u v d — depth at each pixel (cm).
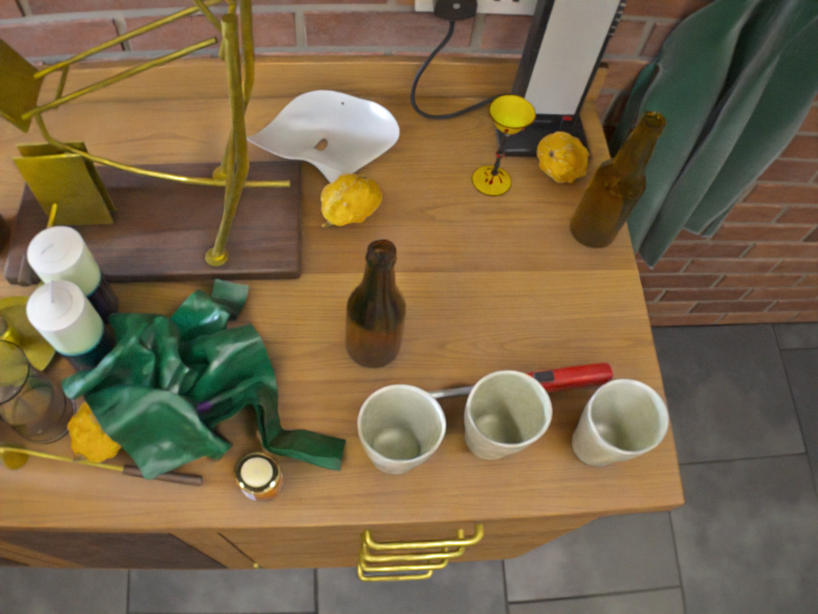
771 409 180.6
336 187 86.5
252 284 86.8
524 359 84.7
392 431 78.8
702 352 186.8
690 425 177.4
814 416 180.4
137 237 86.0
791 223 142.2
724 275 164.0
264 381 80.8
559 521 100.2
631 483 78.7
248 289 86.5
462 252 90.7
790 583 160.2
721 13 84.2
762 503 169.0
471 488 77.5
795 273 164.9
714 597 158.1
